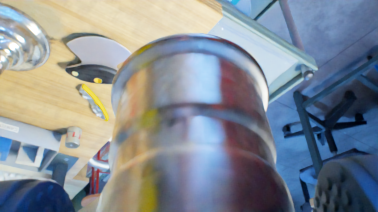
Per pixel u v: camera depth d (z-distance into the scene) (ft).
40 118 2.197
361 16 5.329
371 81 6.073
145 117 0.301
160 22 1.595
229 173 0.242
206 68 0.339
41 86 1.934
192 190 0.227
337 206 0.223
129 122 0.311
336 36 5.659
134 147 0.288
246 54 0.379
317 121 7.185
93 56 1.703
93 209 2.266
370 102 7.327
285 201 0.260
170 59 0.354
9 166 2.511
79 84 1.936
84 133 2.376
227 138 0.278
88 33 1.628
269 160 0.299
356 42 5.799
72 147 2.273
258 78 0.394
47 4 1.481
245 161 0.258
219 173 0.240
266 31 2.246
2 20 1.473
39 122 2.235
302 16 5.270
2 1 1.457
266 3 3.246
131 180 0.252
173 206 0.220
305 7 5.129
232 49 0.370
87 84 1.940
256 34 2.170
